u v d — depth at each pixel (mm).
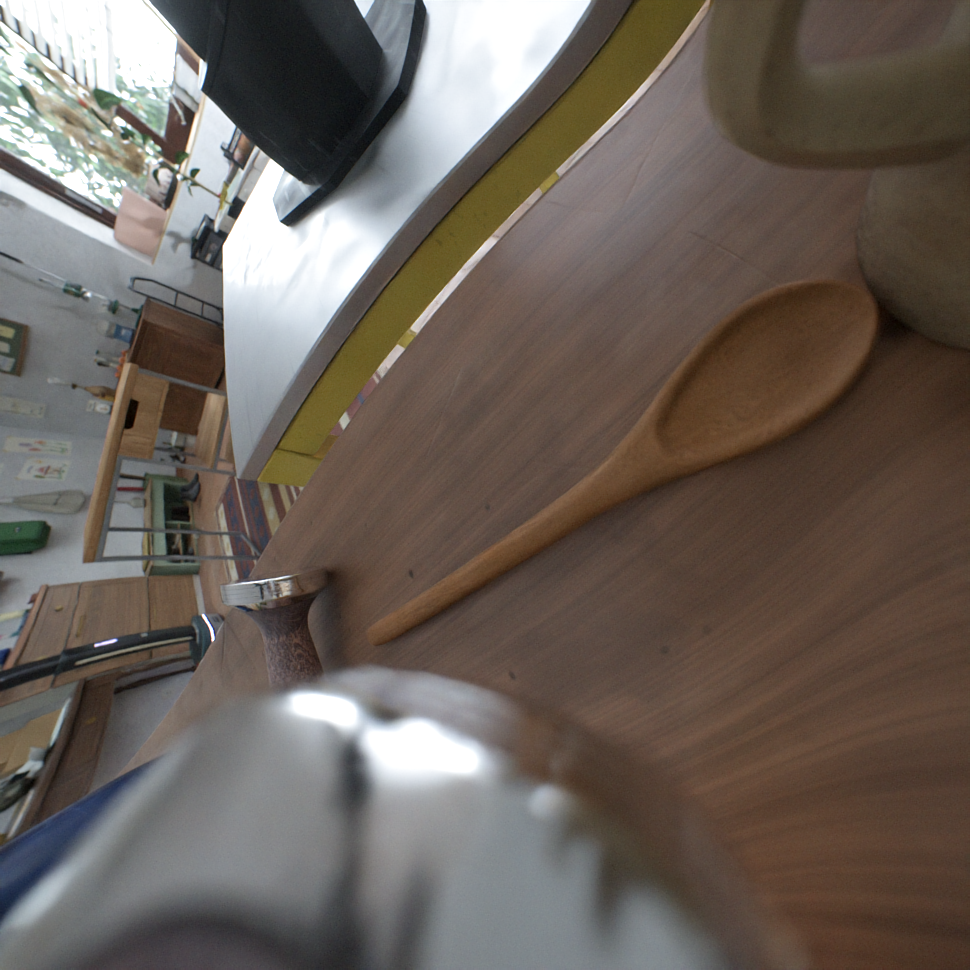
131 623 2318
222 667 273
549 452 132
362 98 218
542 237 148
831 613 80
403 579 161
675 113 122
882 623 73
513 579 132
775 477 93
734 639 92
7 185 2119
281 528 228
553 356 137
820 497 86
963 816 66
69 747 1783
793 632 84
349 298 185
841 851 72
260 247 313
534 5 148
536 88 141
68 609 2146
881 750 71
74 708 1846
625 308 124
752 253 102
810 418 81
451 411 160
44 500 2577
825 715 76
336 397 235
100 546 1386
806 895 74
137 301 2645
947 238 56
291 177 284
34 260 2252
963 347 71
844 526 81
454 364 163
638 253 124
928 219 56
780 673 83
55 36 2002
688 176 117
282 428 225
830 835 73
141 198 2330
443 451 159
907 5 91
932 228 57
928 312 69
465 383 158
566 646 118
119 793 208
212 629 2324
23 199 2112
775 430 85
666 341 115
